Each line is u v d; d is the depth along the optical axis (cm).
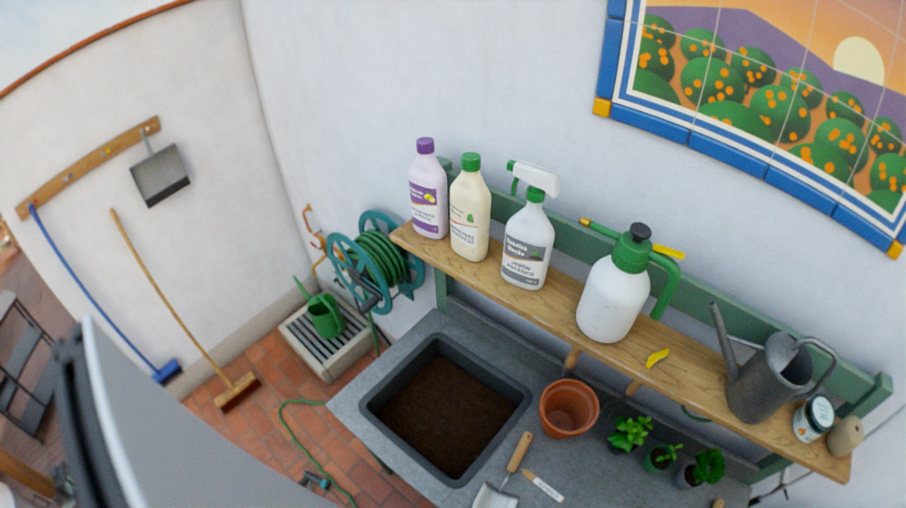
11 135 59.2
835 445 35.1
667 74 48.1
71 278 101.3
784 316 52.2
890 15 15.3
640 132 58.0
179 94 120.2
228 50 129.3
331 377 192.2
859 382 36.7
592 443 87.5
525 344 103.4
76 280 99.8
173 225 142.4
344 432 171.4
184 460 12.8
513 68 67.8
